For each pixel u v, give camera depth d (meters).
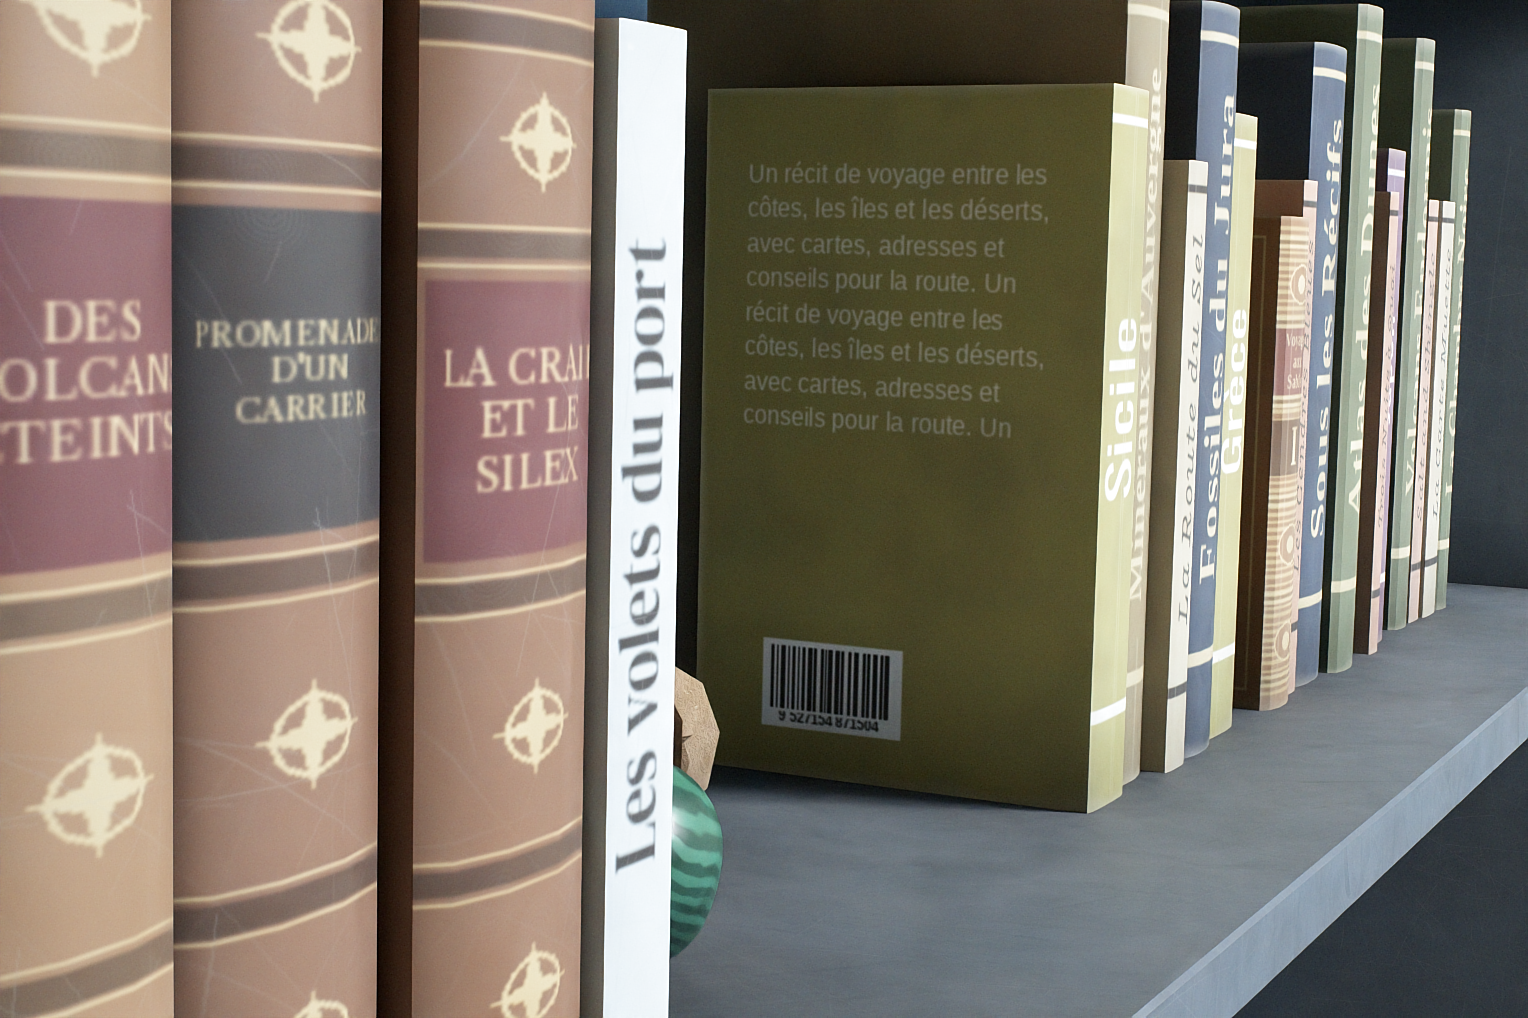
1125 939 0.527
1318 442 0.851
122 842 0.242
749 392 0.684
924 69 0.684
